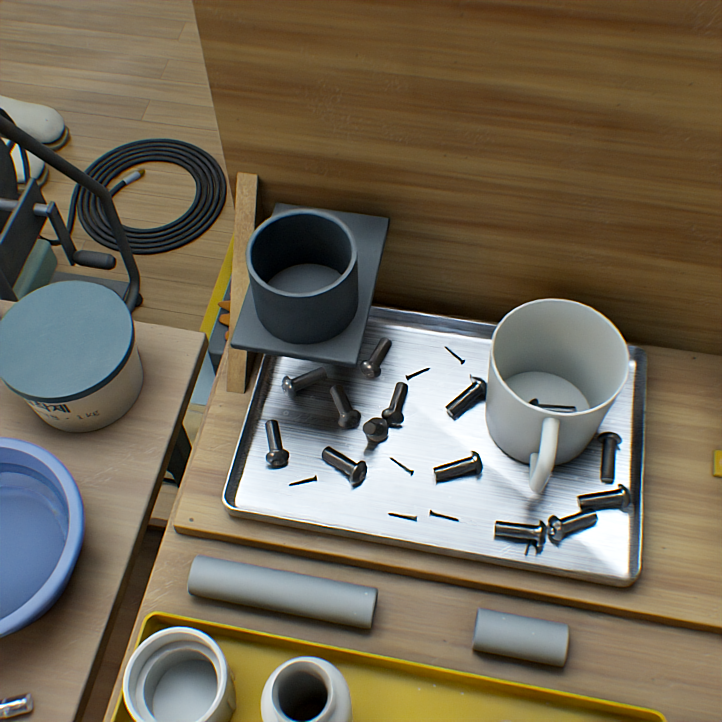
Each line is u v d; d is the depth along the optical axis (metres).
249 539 0.740
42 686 0.774
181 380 0.936
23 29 2.358
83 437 0.902
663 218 0.690
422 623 0.717
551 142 0.648
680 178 0.653
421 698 0.684
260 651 0.705
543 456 0.669
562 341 0.769
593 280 0.769
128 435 0.903
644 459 0.770
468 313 0.845
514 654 0.684
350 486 0.760
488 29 0.579
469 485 0.759
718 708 0.679
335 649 0.681
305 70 0.637
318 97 0.656
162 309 1.867
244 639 0.707
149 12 2.385
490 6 0.564
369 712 0.679
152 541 1.304
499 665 0.699
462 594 0.729
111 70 2.266
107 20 2.371
